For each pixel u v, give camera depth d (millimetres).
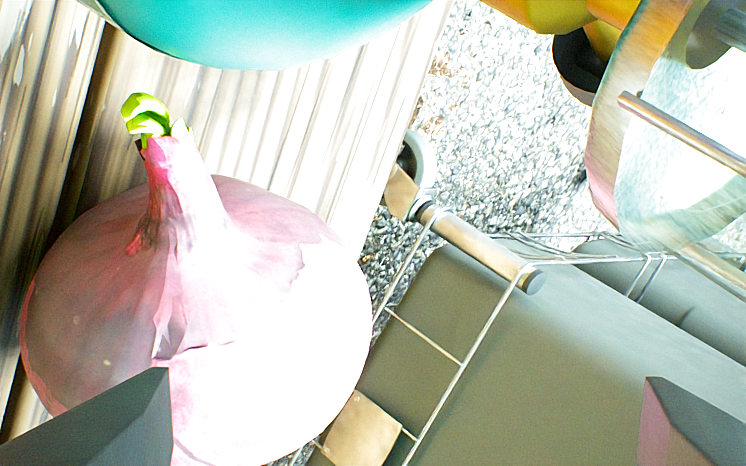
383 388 1668
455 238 1615
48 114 368
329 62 431
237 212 367
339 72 437
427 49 460
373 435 1652
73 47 361
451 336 1629
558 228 2127
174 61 387
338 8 294
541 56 1842
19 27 346
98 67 377
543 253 1746
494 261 1592
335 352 369
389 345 1665
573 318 1588
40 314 370
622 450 1531
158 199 347
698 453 141
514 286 1616
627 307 1677
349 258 382
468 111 1799
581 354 1559
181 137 337
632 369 1540
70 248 371
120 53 373
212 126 412
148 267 355
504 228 2020
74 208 394
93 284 361
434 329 1640
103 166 391
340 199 473
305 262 367
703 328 1795
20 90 357
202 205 348
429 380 1640
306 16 294
